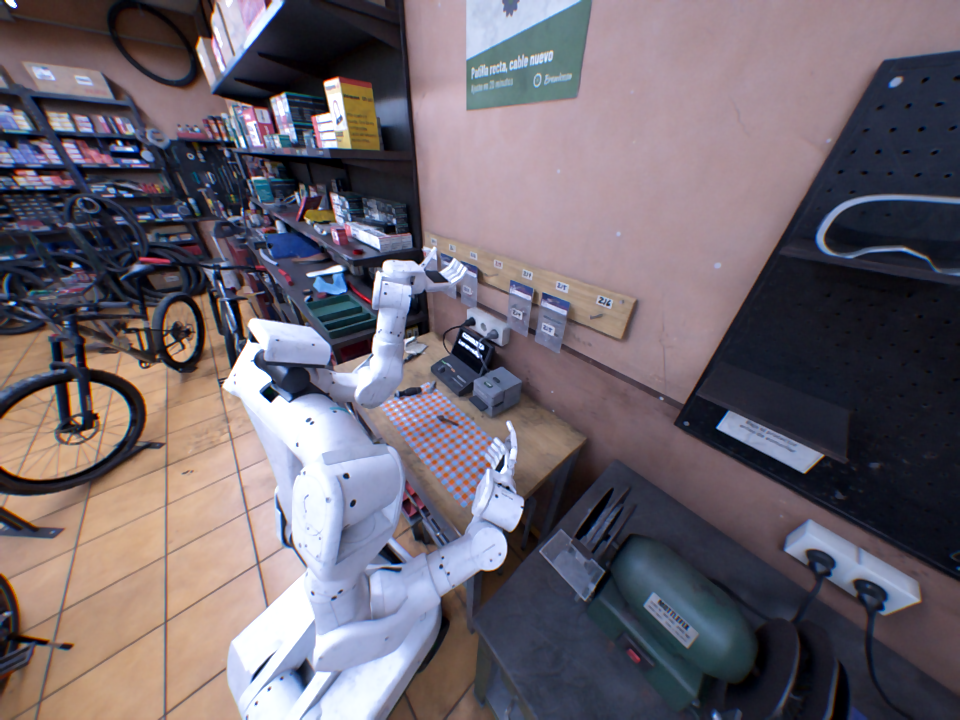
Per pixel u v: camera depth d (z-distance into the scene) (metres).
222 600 1.327
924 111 0.377
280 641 0.949
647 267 0.706
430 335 1.602
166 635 1.227
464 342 1.291
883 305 0.455
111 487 1.748
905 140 0.394
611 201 0.714
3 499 1.667
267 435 0.540
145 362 2.240
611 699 0.531
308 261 2.307
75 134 3.047
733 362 0.628
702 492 0.802
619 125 0.647
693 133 0.561
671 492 0.875
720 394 0.547
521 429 1.061
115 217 3.448
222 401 2.378
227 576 1.402
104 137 3.338
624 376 0.856
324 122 1.246
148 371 2.663
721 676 0.443
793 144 0.476
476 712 1.083
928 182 0.392
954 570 0.496
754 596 0.667
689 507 0.847
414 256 1.421
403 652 0.939
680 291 0.671
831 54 0.422
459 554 0.582
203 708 1.069
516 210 0.937
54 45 2.929
